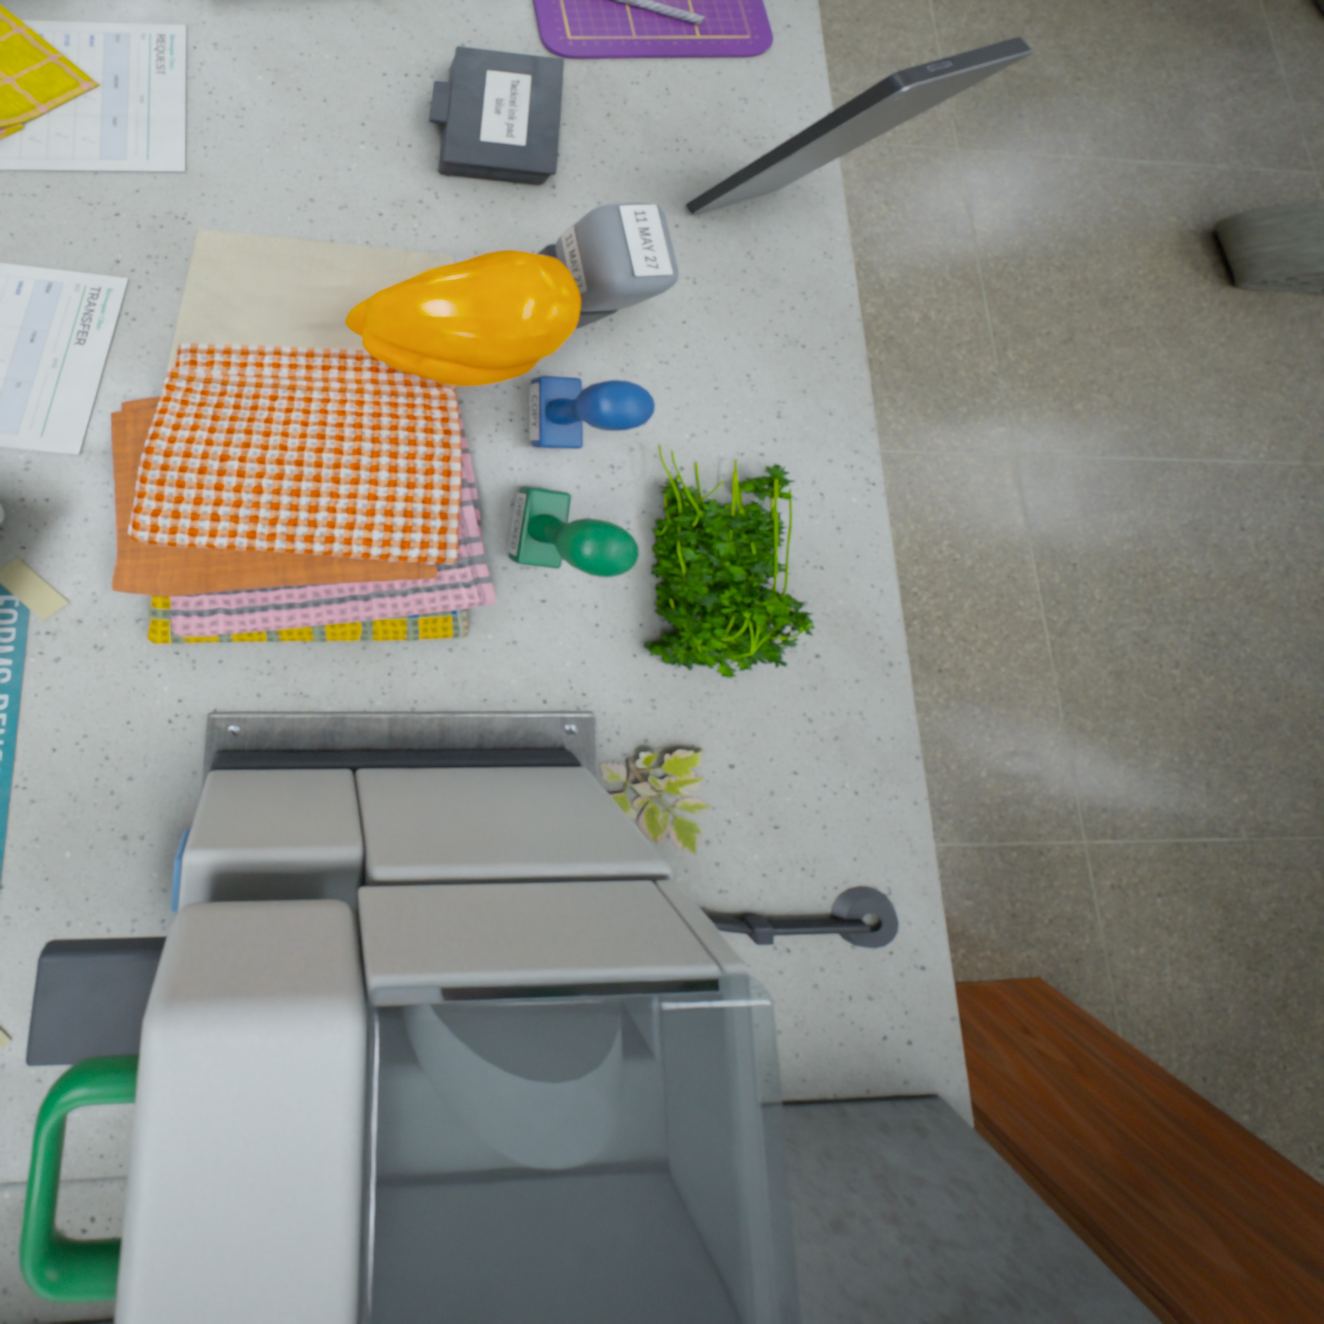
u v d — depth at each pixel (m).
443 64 0.317
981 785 0.973
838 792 0.257
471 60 0.299
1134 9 1.336
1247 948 0.953
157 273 0.282
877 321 1.130
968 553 1.051
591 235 0.213
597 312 0.249
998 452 1.094
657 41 0.326
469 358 0.215
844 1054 0.238
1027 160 1.231
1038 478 1.090
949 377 1.118
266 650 0.252
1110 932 0.943
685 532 0.254
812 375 0.296
